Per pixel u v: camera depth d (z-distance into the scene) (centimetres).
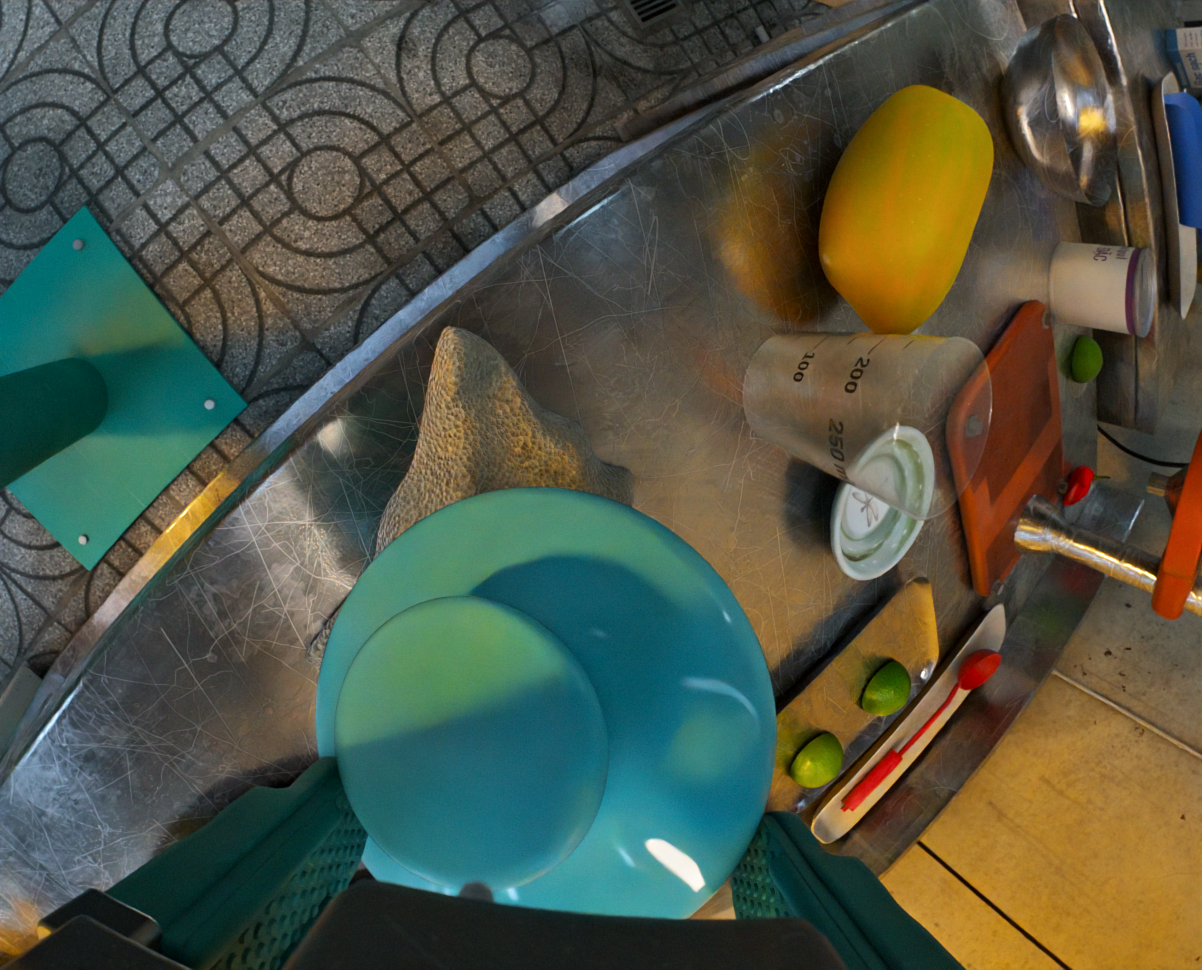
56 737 16.9
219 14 66.6
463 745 9.3
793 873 8.2
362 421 19.6
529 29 89.4
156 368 80.6
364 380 19.5
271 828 7.2
